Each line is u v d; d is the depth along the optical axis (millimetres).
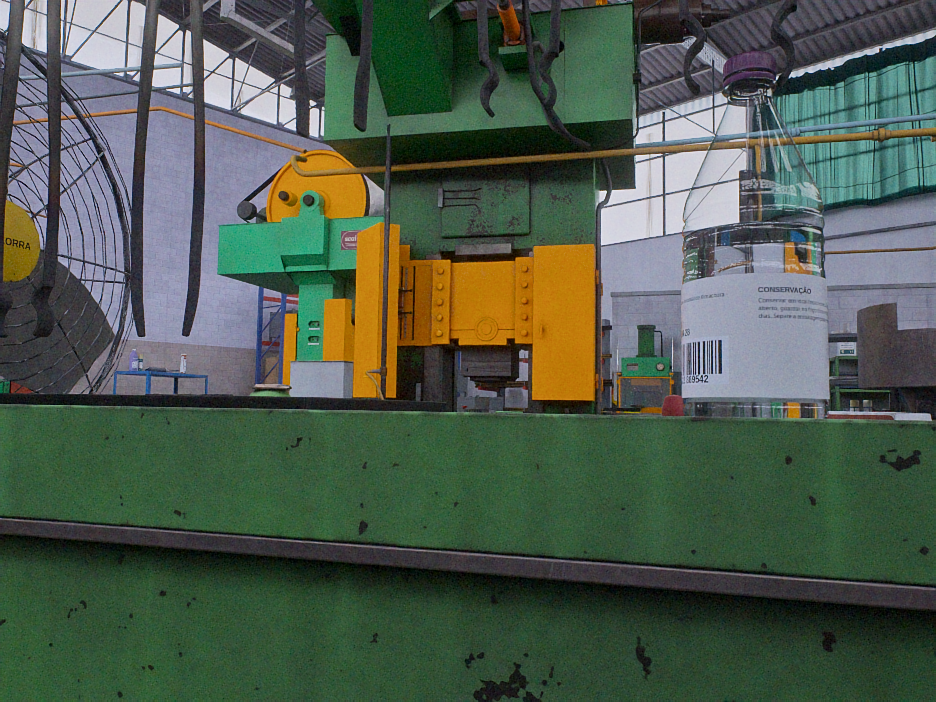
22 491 535
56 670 533
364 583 470
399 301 4063
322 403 651
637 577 408
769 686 398
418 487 448
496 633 443
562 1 14593
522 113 3644
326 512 465
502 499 433
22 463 537
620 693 420
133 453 510
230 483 486
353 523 459
